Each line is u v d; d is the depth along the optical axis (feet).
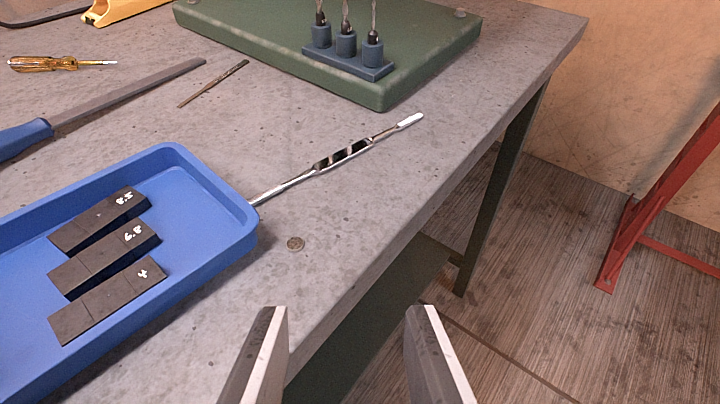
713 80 4.009
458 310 4.082
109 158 1.265
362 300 3.468
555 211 5.066
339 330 3.273
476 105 1.504
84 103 1.412
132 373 0.802
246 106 1.482
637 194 5.202
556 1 4.463
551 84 5.050
